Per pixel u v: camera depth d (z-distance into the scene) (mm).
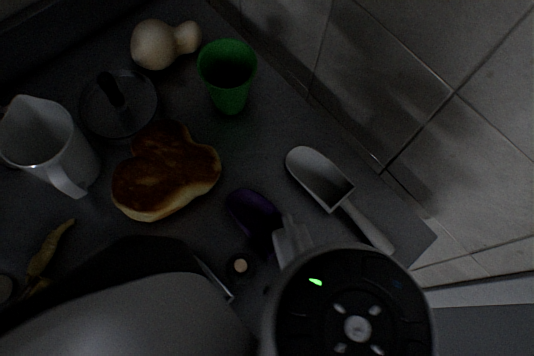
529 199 473
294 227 358
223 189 580
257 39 768
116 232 549
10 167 561
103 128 588
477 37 391
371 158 714
